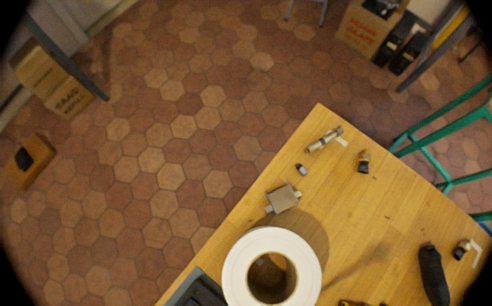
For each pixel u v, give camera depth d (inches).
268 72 59.76
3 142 53.62
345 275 17.14
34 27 31.85
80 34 59.70
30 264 44.62
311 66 60.43
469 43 65.29
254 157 52.73
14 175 47.77
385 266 17.29
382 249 17.70
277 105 56.84
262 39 63.11
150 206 49.30
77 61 61.20
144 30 64.43
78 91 51.85
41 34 33.78
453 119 56.19
